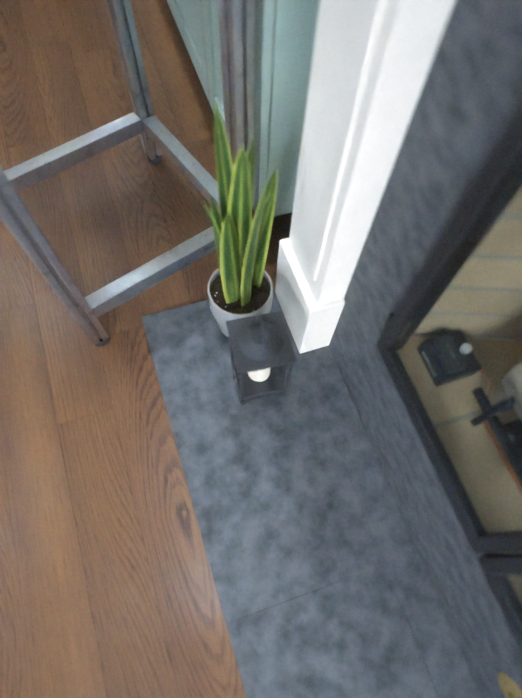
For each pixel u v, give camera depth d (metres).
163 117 1.283
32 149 1.219
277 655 0.795
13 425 0.936
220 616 0.819
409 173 0.536
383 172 0.571
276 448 0.934
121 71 1.347
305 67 0.714
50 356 0.997
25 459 0.911
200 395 0.971
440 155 0.474
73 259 1.094
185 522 0.878
